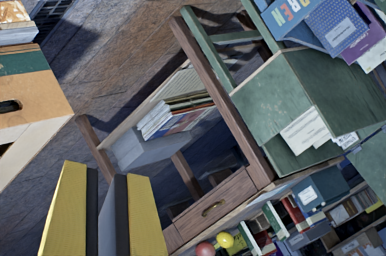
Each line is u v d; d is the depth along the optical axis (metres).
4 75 2.137
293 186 3.104
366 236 5.721
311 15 2.852
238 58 3.291
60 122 2.234
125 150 3.455
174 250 3.261
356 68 3.006
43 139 2.289
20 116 2.098
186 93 3.379
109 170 3.438
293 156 2.949
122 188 0.119
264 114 2.833
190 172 3.739
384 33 2.788
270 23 2.732
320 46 2.865
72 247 0.106
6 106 2.127
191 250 3.307
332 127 2.687
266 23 2.743
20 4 2.262
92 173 0.120
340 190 3.119
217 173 6.264
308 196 3.064
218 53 3.116
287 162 2.907
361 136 3.110
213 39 3.000
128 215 0.116
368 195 5.422
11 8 2.231
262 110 2.836
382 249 5.804
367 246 5.868
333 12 2.798
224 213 3.046
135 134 3.403
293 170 2.904
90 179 0.119
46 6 2.449
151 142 3.428
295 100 2.736
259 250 3.240
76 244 0.106
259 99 2.837
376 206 5.710
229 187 3.008
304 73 2.759
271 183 2.846
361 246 5.897
